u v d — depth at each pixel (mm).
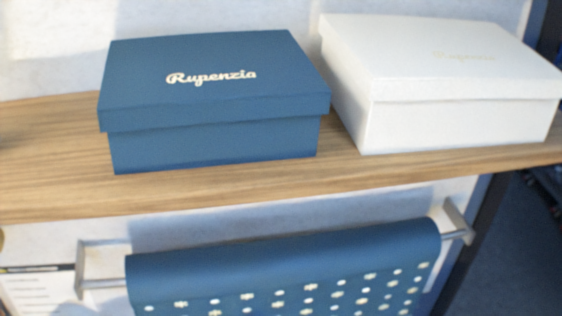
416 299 819
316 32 597
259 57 480
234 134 438
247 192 437
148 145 422
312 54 615
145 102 394
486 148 512
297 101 427
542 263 2517
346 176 455
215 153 445
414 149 494
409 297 807
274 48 501
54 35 511
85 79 556
